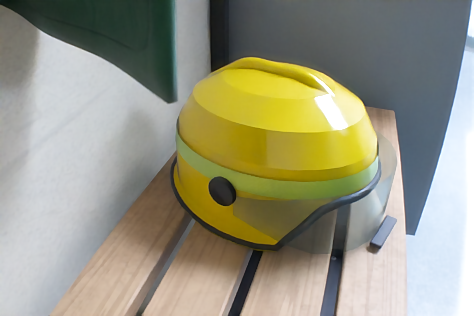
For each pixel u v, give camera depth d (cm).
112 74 46.5
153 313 37.1
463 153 151.3
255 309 37.9
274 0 76.3
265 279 41.2
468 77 235.4
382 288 39.7
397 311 37.0
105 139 47.6
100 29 18.4
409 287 94.3
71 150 41.1
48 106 36.2
